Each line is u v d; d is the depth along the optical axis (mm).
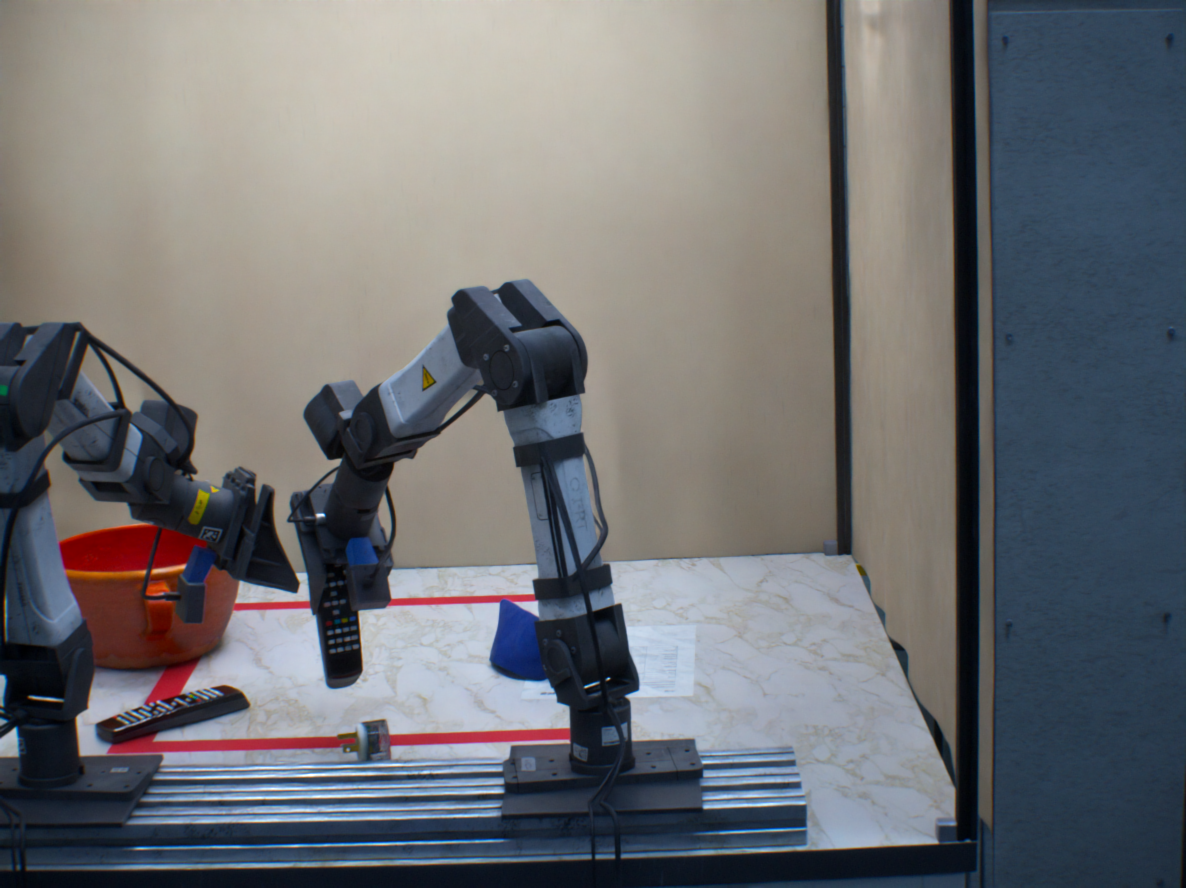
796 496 3099
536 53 3007
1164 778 2705
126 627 2608
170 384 3086
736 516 3101
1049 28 2558
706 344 3060
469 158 3026
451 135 3021
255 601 2969
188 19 3008
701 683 2514
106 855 2011
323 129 3029
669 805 1984
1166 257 2599
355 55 3010
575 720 2048
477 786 2084
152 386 2092
